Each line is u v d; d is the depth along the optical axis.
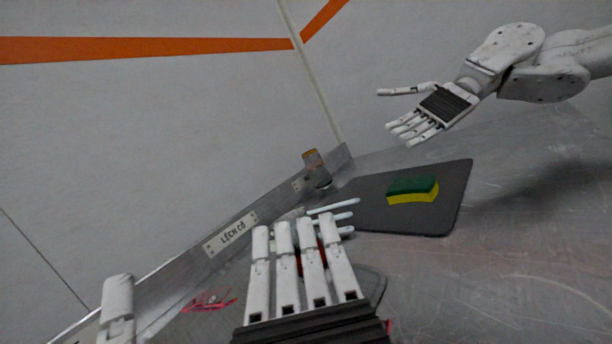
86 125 0.467
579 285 0.170
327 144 1.037
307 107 0.979
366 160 0.836
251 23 0.831
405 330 0.197
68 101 0.453
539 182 0.296
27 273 0.384
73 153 0.446
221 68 0.712
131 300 0.121
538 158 0.348
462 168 0.423
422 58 0.724
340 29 0.848
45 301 0.392
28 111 0.414
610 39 0.303
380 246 0.322
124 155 0.503
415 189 0.376
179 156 0.583
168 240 0.536
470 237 0.262
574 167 0.293
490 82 0.373
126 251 0.479
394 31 0.739
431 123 0.413
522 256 0.212
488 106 0.674
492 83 0.381
